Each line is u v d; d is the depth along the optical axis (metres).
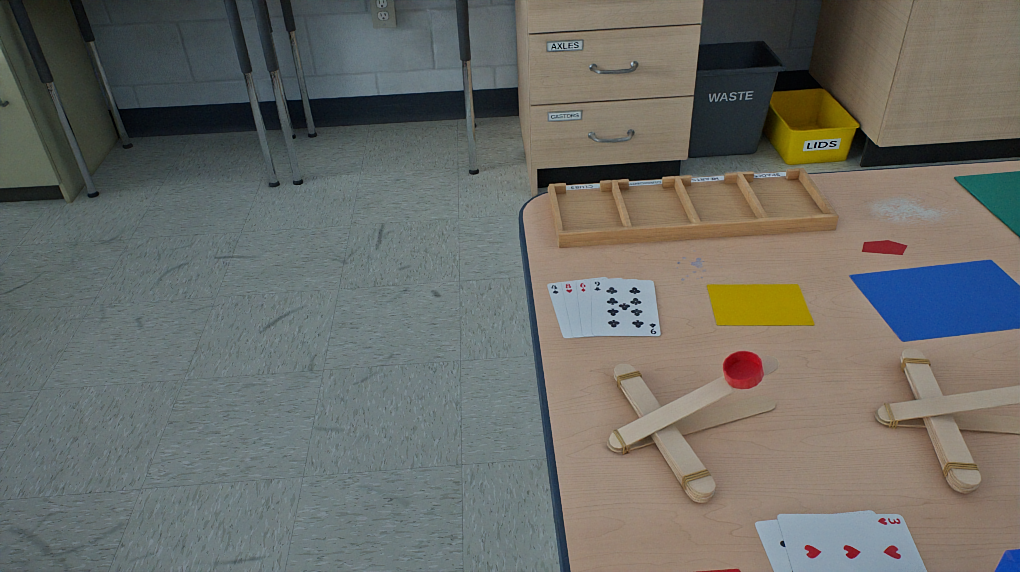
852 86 2.491
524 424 1.659
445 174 2.527
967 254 0.842
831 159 2.492
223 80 2.722
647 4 2.064
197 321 1.971
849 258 0.844
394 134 2.766
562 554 0.570
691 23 2.101
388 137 2.749
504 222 2.288
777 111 2.679
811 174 0.987
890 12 2.241
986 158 2.478
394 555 1.419
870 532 0.575
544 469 1.563
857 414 0.667
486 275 2.084
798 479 0.615
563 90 2.185
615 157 2.314
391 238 2.241
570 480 0.621
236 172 2.582
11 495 1.560
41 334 1.952
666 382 0.704
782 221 0.876
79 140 2.527
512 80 2.782
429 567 1.398
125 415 1.721
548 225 0.915
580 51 2.125
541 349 0.745
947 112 2.300
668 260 0.852
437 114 2.834
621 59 2.145
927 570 0.550
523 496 1.512
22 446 1.661
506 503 1.501
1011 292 0.788
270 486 1.553
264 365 1.833
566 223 0.906
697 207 0.924
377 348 1.867
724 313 0.777
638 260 0.854
